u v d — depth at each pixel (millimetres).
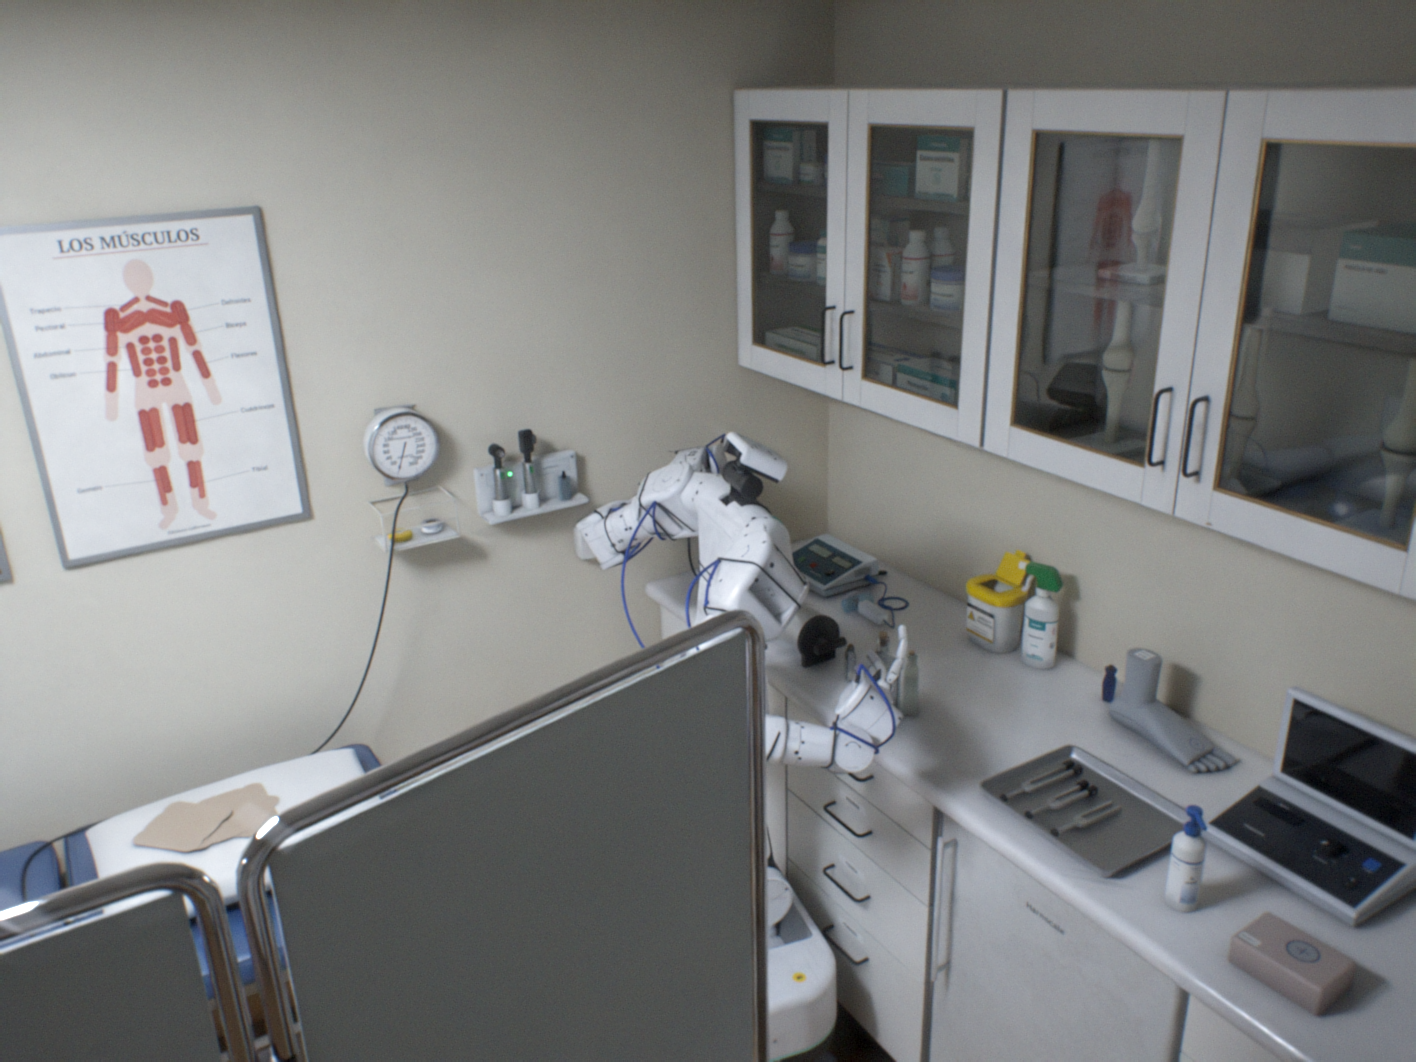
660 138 2754
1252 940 1731
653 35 2668
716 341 3007
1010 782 2207
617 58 2639
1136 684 2316
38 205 2143
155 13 2149
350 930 989
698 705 1231
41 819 2478
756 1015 1458
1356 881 1846
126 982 878
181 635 2516
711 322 2982
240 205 2321
